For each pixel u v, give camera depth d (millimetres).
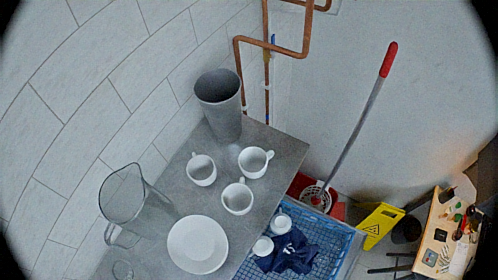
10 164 193
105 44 288
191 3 402
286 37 912
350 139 888
